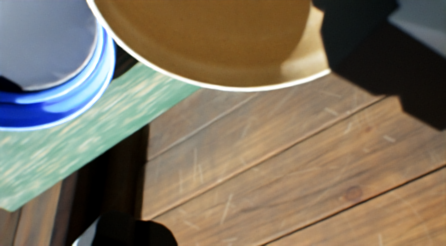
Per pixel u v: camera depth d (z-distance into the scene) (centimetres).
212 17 31.9
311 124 72.8
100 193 98.0
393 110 64.4
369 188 61.0
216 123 88.0
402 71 5.2
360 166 63.5
